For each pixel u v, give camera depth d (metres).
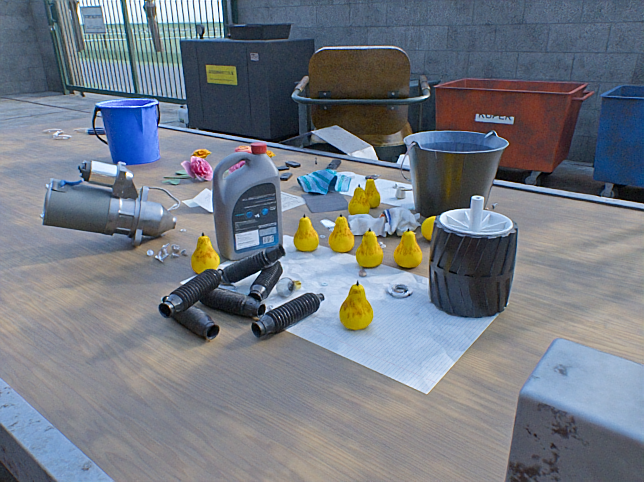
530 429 0.161
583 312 1.113
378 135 3.045
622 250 1.408
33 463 0.753
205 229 1.600
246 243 1.368
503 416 0.824
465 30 4.576
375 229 1.524
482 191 1.587
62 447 0.762
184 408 0.852
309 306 1.086
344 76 2.750
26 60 9.340
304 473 0.725
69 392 0.895
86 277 1.304
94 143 2.811
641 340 1.014
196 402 0.865
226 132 5.766
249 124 5.023
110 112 2.263
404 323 1.081
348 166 2.283
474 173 1.535
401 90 2.760
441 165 1.534
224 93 5.116
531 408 0.158
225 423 0.818
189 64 5.308
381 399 0.864
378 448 0.765
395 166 2.228
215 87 5.171
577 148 4.304
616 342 1.008
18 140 2.908
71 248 1.477
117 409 0.853
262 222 1.370
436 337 1.031
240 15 6.174
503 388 0.886
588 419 0.149
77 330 1.077
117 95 8.120
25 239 1.545
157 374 0.936
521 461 0.167
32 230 1.613
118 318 1.118
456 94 3.626
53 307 1.167
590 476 0.153
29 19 9.232
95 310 1.151
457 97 3.630
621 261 1.344
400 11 4.899
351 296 1.035
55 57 8.917
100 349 1.012
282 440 0.783
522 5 4.230
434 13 4.702
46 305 1.176
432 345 1.006
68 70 9.075
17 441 0.777
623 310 1.119
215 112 5.289
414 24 4.852
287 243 1.486
